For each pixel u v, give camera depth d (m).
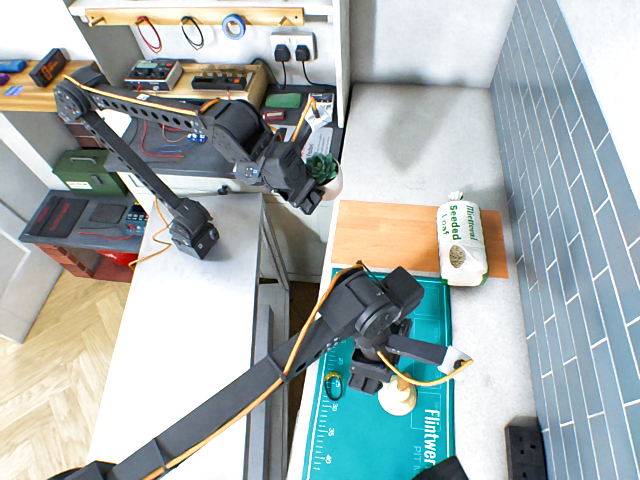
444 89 1.379
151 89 1.298
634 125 0.550
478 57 1.285
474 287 0.951
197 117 0.599
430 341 0.880
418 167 1.177
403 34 1.254
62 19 1.098
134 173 0.930
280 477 1.392
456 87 1.382
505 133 1.150
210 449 0.871
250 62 1.413
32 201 1.878
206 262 1.146
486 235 1.030
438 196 1.112
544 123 0.869
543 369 0.774
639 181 0.531
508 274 0.964
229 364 0.977
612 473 0.526
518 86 1.066
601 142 0.632
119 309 1.957
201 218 1.038
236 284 1.101
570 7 0.779
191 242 1.078
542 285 0.815
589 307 0.628
